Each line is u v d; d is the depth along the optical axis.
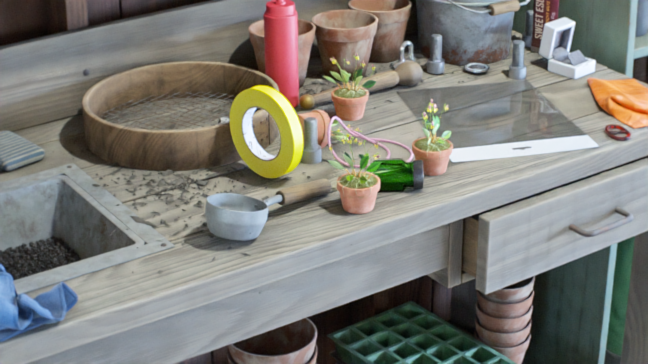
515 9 2.209
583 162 1.897
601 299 2.497
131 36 2.048
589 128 1.994
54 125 2.005
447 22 2.219
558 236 1.888
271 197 1.688
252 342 2.297
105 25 2.015
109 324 1.491
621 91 2.120
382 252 1.755
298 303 1.696
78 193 1.774
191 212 1.722
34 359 1.443
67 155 1.896
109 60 2.040
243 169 1.851
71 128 1.993
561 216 1.876
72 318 1.466
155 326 1.569
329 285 1.718
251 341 2.295
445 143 1.827
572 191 1.875
